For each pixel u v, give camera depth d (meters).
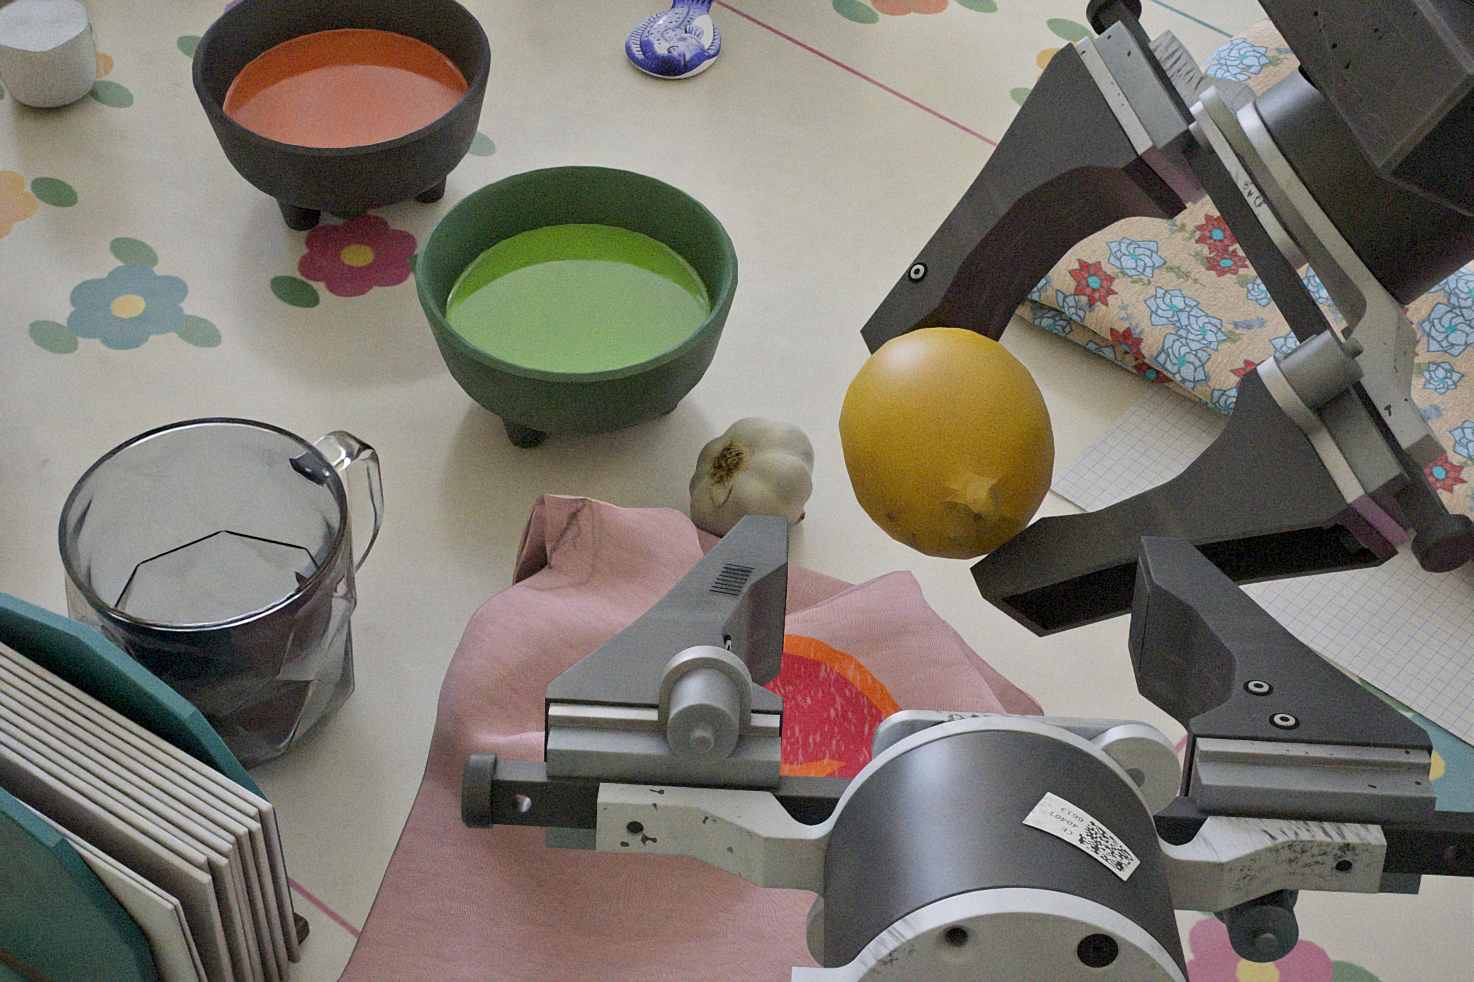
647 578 0.824
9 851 0.705
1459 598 0.885
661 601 0.472
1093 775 0.400
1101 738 0.413
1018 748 0.400
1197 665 0.480
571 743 0.429
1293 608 0.880
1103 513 0.536
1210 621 0.475
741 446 0.880
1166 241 0.971
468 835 0.801
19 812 0.691
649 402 0.884
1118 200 0.589
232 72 1.001
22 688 0.731
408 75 1.008
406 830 0.804
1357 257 0.524
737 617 0.474
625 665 0.449
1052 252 0.601
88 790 0.706
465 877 0.790
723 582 0.480
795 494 0.868
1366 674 0.860
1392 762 0.433
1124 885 0.374
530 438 0.919
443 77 1.007
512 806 0.431
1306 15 0.471
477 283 0.925
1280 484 0.512
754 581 0.481
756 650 0.489
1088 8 0.606
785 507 0.869
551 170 0.935
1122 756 0.412
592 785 0.428
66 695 0.730
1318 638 0.871
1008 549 0.547
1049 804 0.386
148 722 0.733
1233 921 0.434
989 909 0.360
